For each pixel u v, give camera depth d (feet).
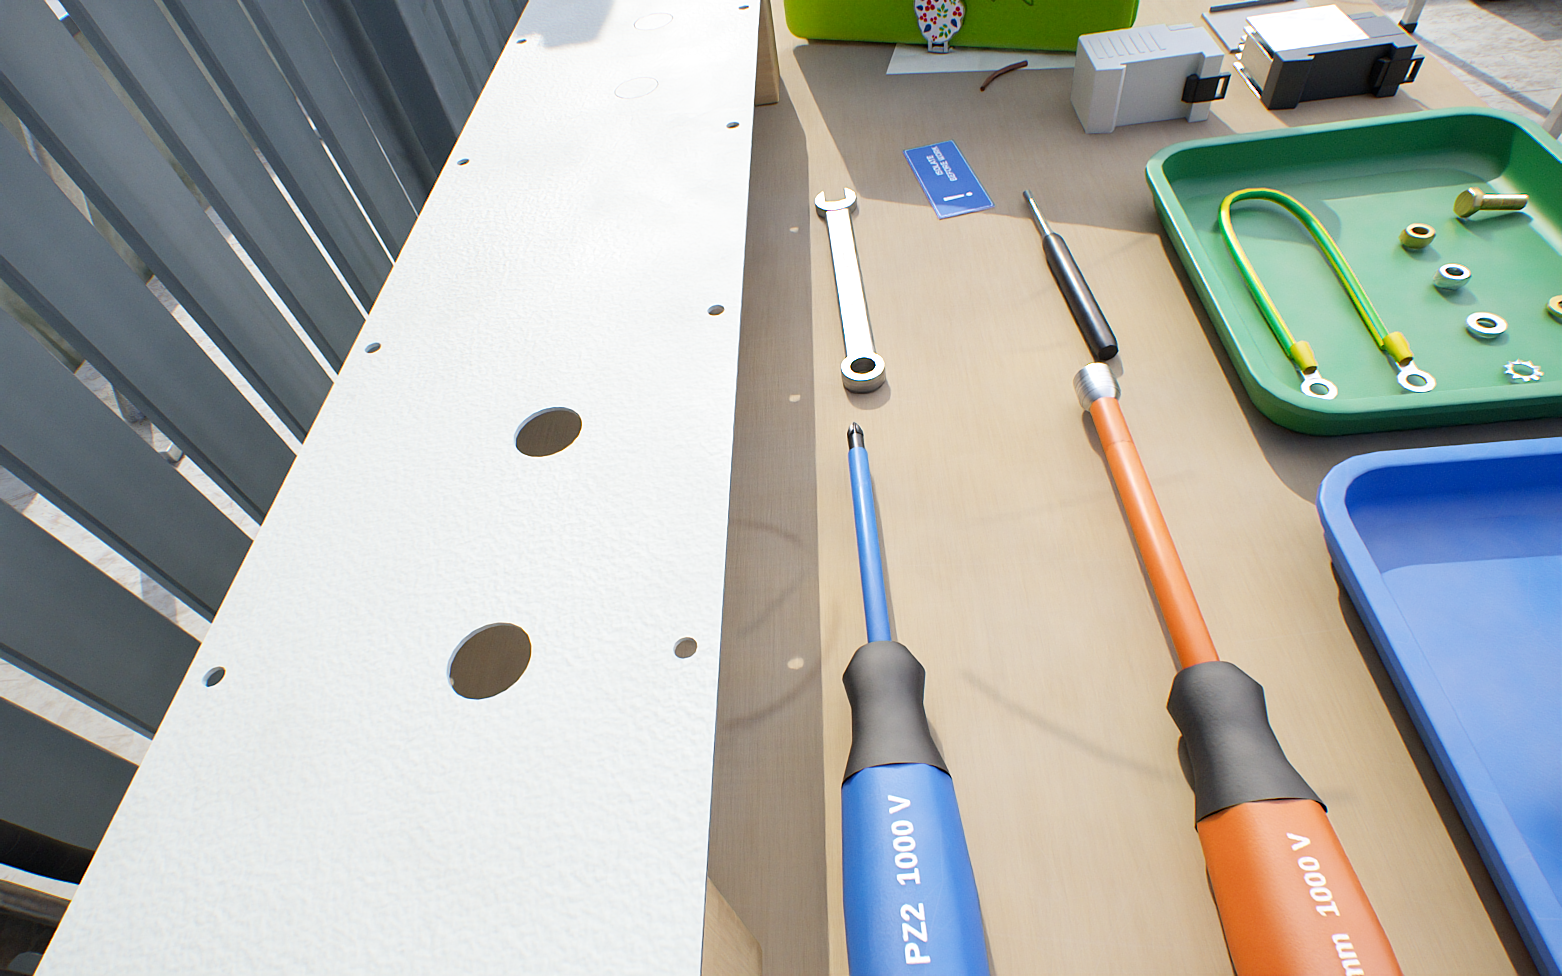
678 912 0.494
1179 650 0.755
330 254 3.326
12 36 2.063
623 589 0.649
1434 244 1.099
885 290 1.216
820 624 0.877
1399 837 0.675
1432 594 0.793
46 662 2.027
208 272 2.633
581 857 0.523
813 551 0.938
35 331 5.700
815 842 0.738
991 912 0.683
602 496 0.715
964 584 0.883
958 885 0.624
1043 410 1.023
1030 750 0.762
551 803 0.548
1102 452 0.969
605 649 0.617
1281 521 0.876
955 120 1.494
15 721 1.945
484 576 0.678
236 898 0.538
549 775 0.560
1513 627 0.762
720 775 0.789
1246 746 0.661
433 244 1.021
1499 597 0.782
